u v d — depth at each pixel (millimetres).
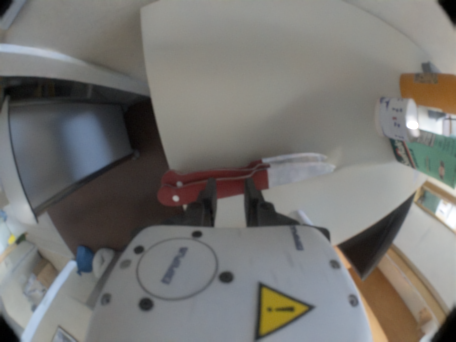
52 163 326
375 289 1062
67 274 1120
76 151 462
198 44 151
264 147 193
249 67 163
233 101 175
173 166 196
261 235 65
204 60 158
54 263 1712
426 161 107
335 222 240
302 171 165
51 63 107
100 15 100
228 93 172
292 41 150
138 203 1160
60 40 87
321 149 196
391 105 137
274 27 144
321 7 125
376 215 250
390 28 110
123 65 294
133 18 146
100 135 636
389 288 894
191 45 151
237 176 171
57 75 148
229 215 221
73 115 443
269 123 184
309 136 190
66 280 1005
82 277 1160
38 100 234
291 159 182
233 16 139
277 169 164
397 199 245
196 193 164
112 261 897
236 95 173
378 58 145
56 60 111
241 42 152
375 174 214
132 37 199
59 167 360
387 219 679
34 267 1239
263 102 176
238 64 161
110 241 1306
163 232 67
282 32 146
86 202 1154
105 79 298
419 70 130
